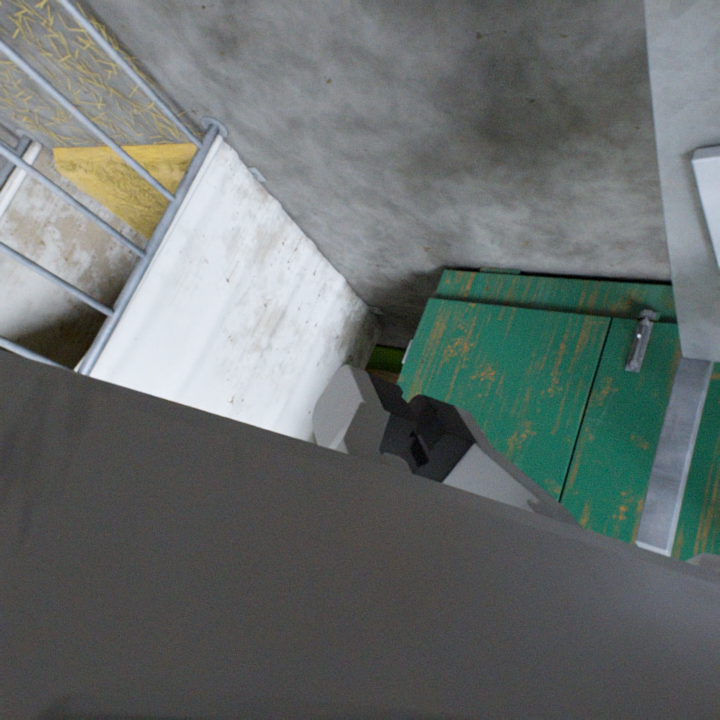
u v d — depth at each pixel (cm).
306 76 179.6
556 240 207.5
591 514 181.1
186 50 190.5
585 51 139.3
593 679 7.7
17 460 5.7
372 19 152.4
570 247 208.4
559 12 133.3
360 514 7.7
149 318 217.7
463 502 9.4
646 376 190.7
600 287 213.4
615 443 186.4
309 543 6.8
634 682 8.2
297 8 158.5
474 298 235.7
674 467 82.2
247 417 271.5
